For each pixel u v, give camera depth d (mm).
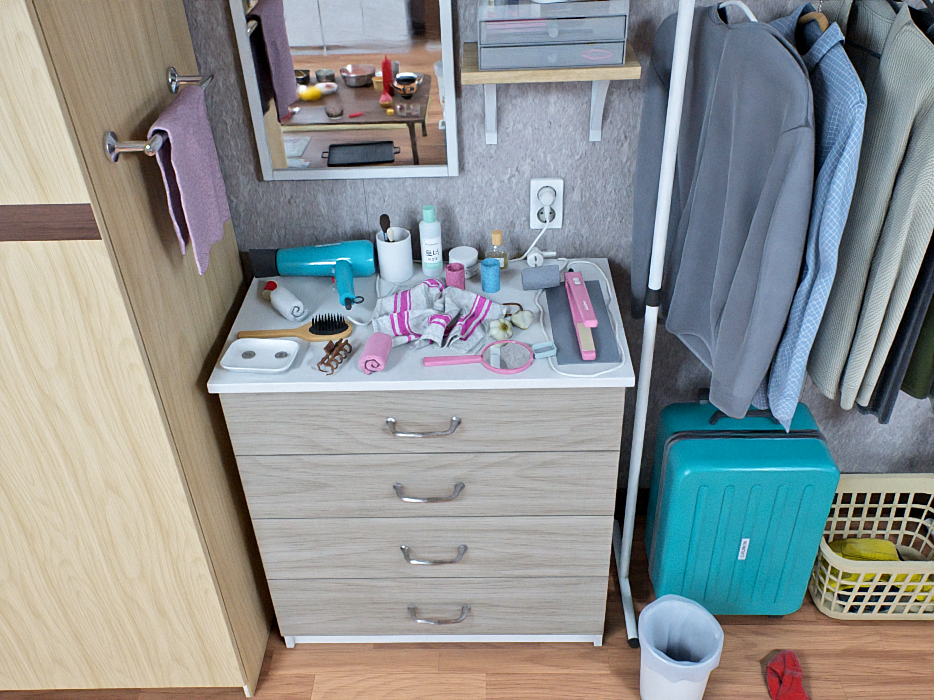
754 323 1486
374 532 1836
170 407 1524
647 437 2266
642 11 1638
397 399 1620
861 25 1478
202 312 1696
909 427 2225
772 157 1393
